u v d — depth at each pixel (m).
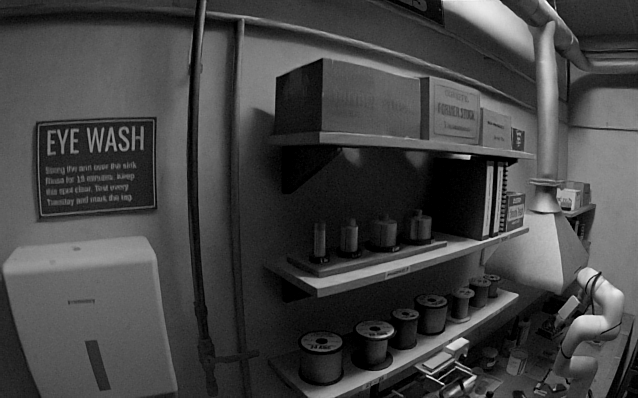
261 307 0.812
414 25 0.995
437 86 0.732
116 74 0.558
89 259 0.473
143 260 0.523
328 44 0.825
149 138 0.615
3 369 0.450
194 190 0.634
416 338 0.906
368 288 1.010
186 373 0.713
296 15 0.762
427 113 0.726
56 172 0.513
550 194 1.253
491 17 1.279
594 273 0.912
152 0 0.567
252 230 0.776
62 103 0.504
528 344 1.540
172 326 0.687
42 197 0.501
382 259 0.738
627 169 1.682
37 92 0.468
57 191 0.518
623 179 1.713
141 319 0.526
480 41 1.230
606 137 1.790
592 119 1.862
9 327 0.466
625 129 1.647
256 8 0.702
